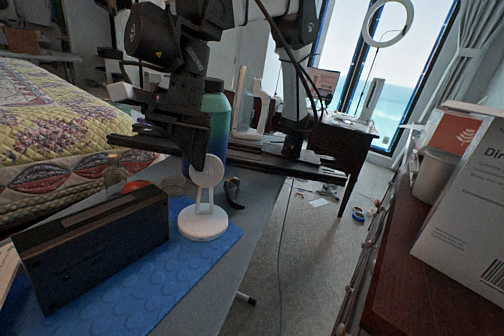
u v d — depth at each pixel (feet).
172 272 1.069
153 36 0.910
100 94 14.532
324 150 5.579
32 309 0.843
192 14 1.033
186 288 1.008
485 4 6.904
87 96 3.429
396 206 1.278
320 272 4.247
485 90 7.445
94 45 16.298
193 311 0.934
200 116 1.105
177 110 1.086
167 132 1.114
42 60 21.707
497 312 0.736
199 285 1.042
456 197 0.788
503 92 5.764
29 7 20.501
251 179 2.052
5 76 3.830
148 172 1.891
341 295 3.870
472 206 0.761
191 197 1.660
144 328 0.842
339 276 4.230
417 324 0.657
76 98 3.215
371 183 8.289
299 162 2.287
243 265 1.186
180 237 1.275
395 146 9.857
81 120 2.661
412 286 0.780
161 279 1.029
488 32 6.929
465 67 7.500
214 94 1.594
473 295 0.785
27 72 4.425
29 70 4.645
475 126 1.787
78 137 2.586
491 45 7.255
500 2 6.679
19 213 2.358
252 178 2.072
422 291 0.767
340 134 5.290
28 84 3.614
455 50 7.790
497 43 7.166
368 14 7.153
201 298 0.989
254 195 1.814
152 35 0.906
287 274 4.094
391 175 9.319
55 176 2.501
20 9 20.139
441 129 1.906
